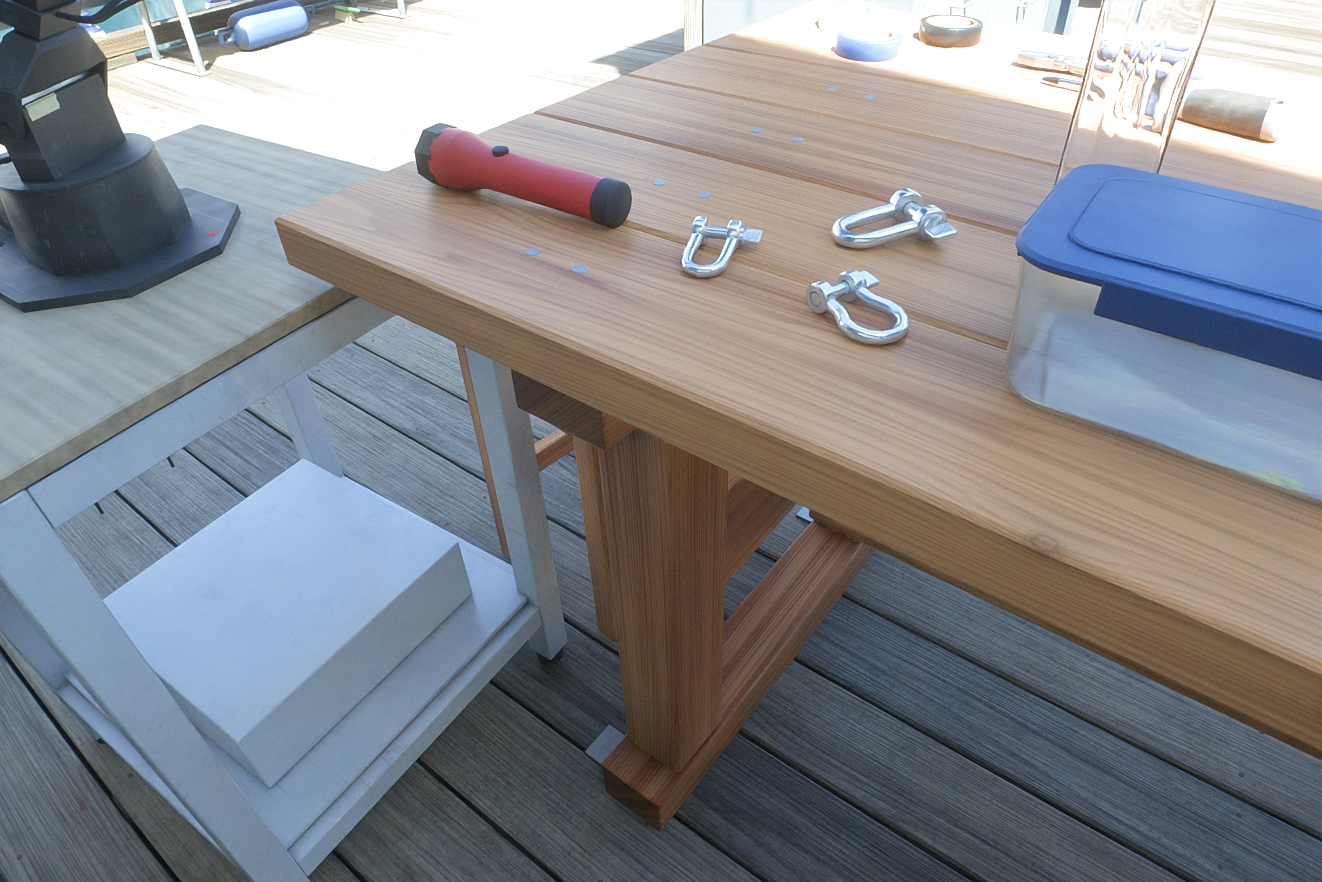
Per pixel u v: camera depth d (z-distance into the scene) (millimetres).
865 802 1015
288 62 3737
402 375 1757
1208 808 988
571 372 460
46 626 533
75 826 1009
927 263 505
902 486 356
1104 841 965
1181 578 309
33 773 1066
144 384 550
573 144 677
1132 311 326
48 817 1018
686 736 946
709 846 980
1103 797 1007
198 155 886
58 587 532
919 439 377
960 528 346
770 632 1134
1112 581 313
